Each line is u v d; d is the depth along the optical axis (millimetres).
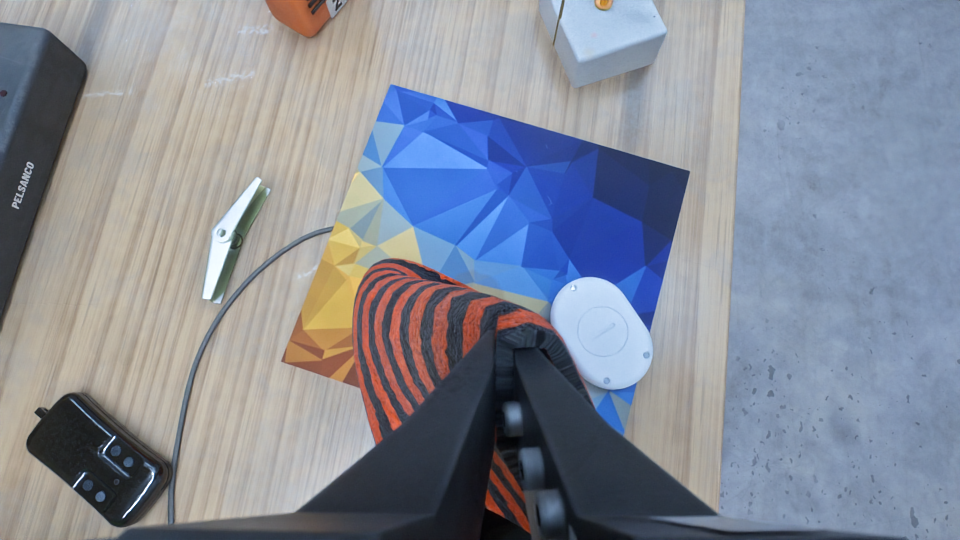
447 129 351
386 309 228
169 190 345
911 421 1133
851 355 1163
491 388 108
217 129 354
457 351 156
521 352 113
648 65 364
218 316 325
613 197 340
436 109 354
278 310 328
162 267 334
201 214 342
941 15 1346
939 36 1333
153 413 315
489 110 357
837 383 1150
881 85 1304
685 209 341
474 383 101
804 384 1150
